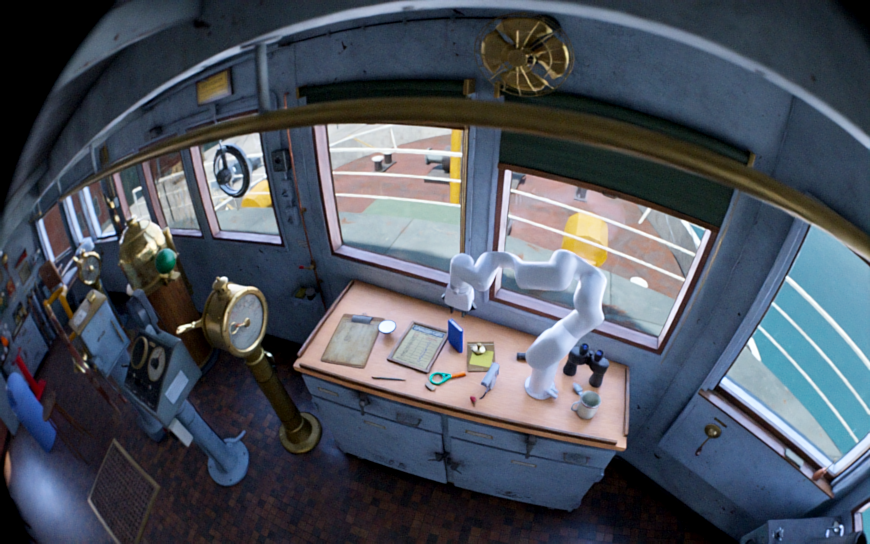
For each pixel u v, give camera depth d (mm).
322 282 2142
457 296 1368
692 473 1836
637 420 1948
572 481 1714
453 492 2129
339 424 1877
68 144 287
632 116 933
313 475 2089
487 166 1306
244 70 1169
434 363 1646
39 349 1846
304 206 1761
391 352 1655
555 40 734
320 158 1528
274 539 1738
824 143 670
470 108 304
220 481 1889
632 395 1833
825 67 135
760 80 693
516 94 917
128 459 1755
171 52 207
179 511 1658
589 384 1622
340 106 320
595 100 953
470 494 2129
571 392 1587
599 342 1686
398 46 1037
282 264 2112
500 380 1608
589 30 823
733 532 1767
